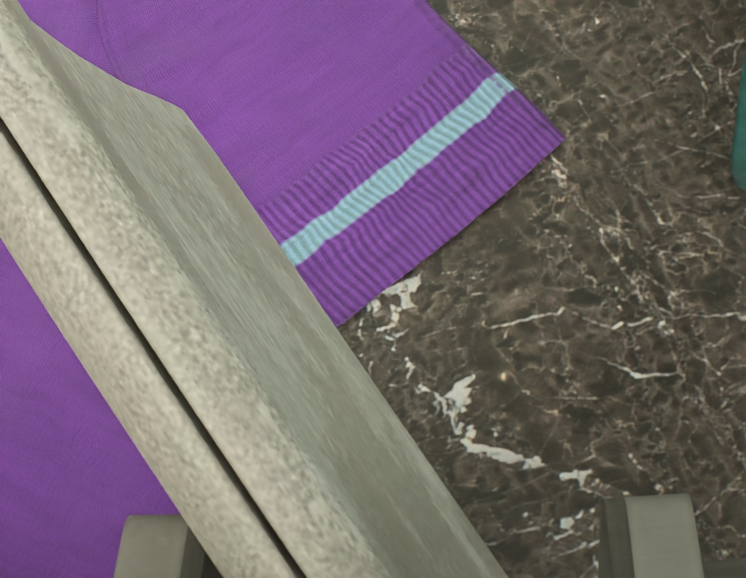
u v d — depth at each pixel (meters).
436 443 0.372
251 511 0.119
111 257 0.124
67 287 0.125
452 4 0.426
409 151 0.406
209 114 0.423
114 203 0.126
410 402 0.378
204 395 0.121
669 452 0.357
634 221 0.386
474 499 0.363
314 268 0.397
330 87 0.419
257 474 0.119
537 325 0.380
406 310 0.389
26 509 0.383
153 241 0.126
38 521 0.382
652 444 0.359
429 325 0.386
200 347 0.123
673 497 0.123
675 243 0.381
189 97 0.426
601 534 0.127
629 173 0.392
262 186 0.411
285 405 0.133
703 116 0.395
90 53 0.442
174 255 0.128
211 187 0.193
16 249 0.127
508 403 0.372
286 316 0.179
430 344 0.384
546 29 0.416
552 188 0.395
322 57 0.424
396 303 0.391
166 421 0.121
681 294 0.375
